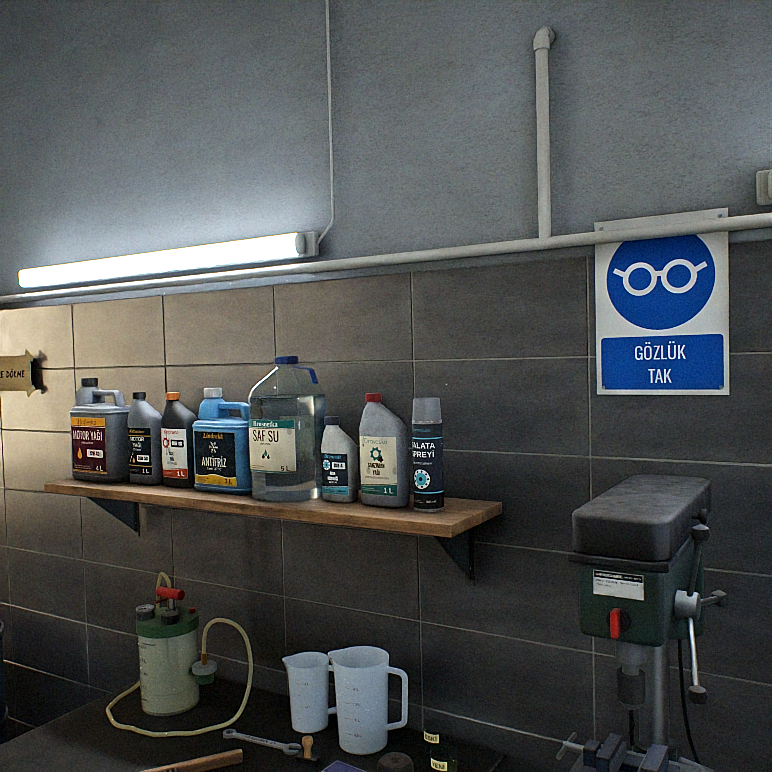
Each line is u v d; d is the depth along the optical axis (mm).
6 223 2607
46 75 2455
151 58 2203
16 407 2611
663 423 1500
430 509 1575
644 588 1054
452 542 1630
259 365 2034
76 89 2382
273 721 1861
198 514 2182
